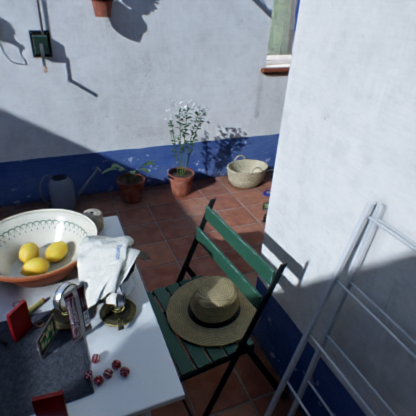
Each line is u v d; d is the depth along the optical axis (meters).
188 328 1.327
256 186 3.321
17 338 0.926
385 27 0.900
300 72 1.222
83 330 0.936
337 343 1.258
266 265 1.145
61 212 1.277
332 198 1.171
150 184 3.238
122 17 2.532
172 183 3.056
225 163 3.427
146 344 0.945
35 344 0.926
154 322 1.008
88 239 1.117
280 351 1.639
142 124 2.950
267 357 1.768
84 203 2.940
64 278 1.142
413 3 0.825
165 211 2.887
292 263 1.442
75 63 2.560
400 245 0.956
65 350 0.914
